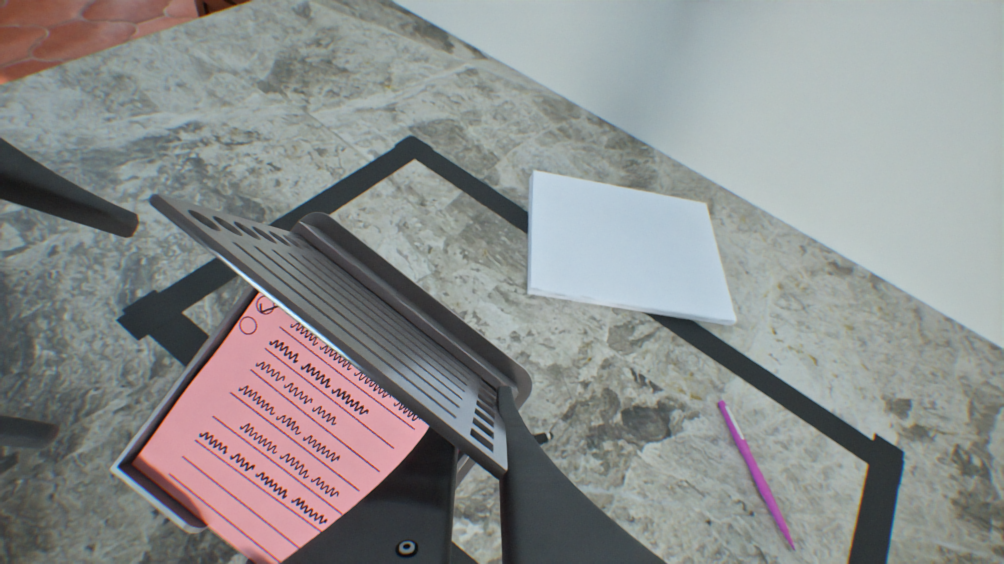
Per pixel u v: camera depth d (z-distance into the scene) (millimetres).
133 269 538
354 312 116
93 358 476
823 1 606
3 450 419
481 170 730
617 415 542
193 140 662
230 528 161
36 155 602
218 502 161
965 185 631
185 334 507
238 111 709
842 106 657
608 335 601
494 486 476
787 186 755
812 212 756
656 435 537
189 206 98
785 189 759
